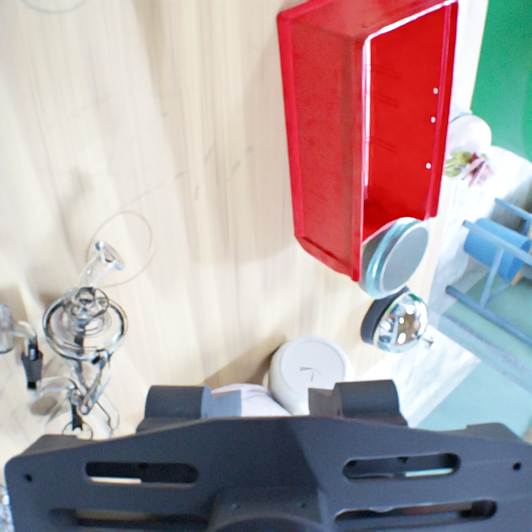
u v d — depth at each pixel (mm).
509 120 1010
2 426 359
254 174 411
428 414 4086
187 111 341
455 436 145
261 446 146
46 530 149
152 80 312
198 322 452
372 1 354
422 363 3632
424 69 395
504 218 3389
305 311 559
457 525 146
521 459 145
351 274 439
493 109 1021
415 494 146
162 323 423
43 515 149
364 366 738
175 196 369
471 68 553
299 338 544
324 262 468
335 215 423
